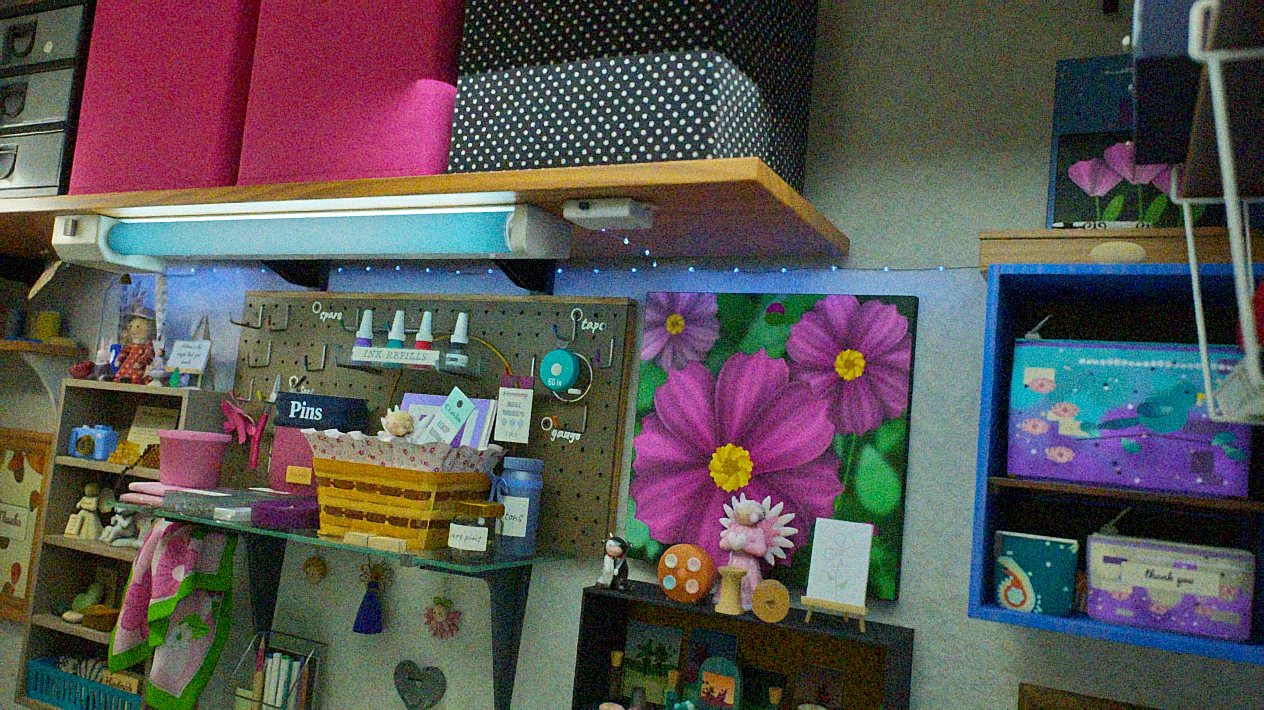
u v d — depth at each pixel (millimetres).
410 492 987
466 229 890
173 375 1322
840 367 956
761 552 925
